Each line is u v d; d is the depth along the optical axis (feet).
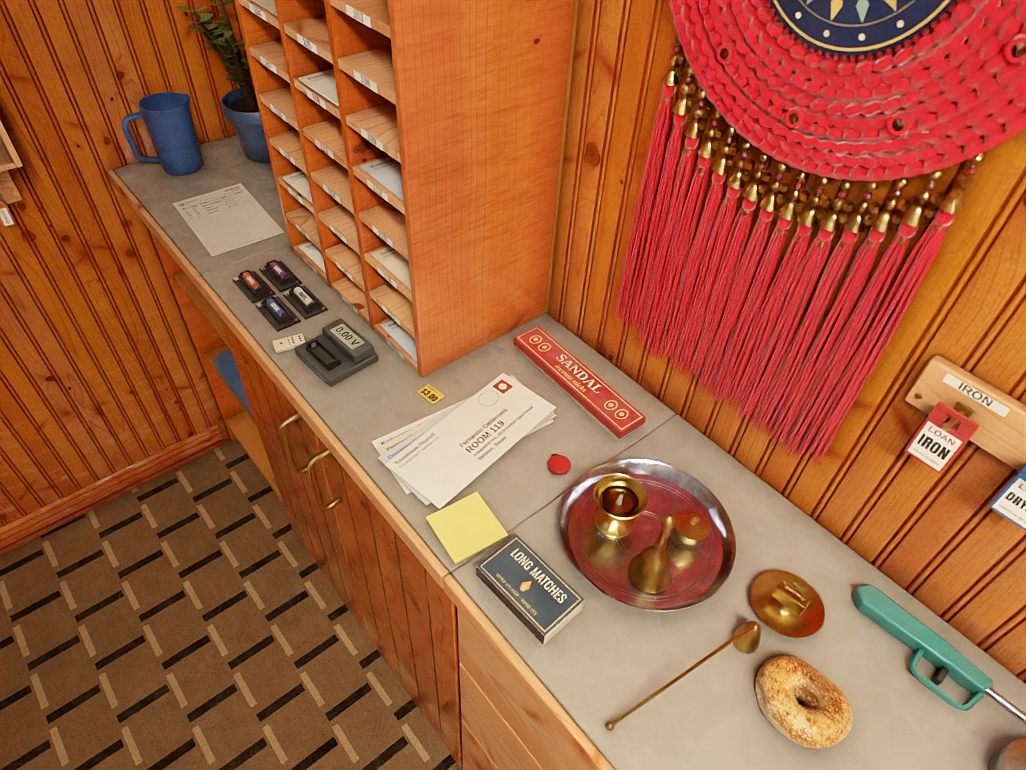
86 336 5.355
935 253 2.068
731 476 3.129
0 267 4.682
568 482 3.068
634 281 3.129
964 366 2.201
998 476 2.268
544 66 2.814
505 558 2.704
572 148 3.146
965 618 2.618
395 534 3.208
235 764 4.875
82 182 4.711
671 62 2.468
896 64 1.905
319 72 3.102
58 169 4.570
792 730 2.290
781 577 2.755
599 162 3.052
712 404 3.178
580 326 3.711
